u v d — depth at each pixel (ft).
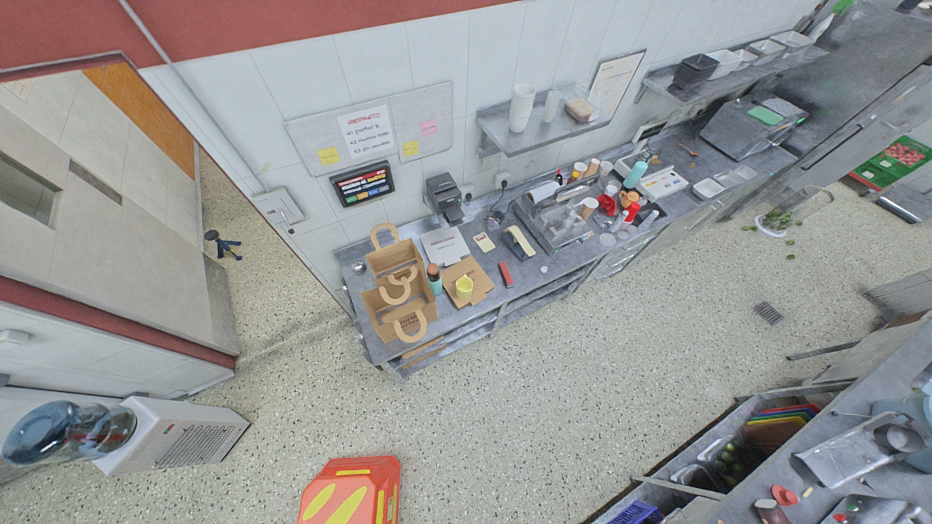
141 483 6.170
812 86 7.178
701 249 9.682
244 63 2.869
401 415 6.937
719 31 5.786
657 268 9.255
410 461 6.465
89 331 4.458
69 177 5.080
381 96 3.730
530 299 6.717
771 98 7.496
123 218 5.852
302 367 7.466
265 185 3.940
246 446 6.551
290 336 7.880
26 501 5.980
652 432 6.854
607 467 6.478
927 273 7.714
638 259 8.445
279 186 4.045
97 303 4.577
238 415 6.752
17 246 3.831
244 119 3.235
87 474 6.231
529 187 6.891
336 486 5.105
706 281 9.040
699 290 8.869
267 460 6.423
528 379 7.421
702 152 7.767
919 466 4.120
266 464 6.385
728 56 5.786
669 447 6.702
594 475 6.397
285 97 3.253
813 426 4.448
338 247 5.570
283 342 7.791
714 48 6.138
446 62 3.775
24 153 4.502
